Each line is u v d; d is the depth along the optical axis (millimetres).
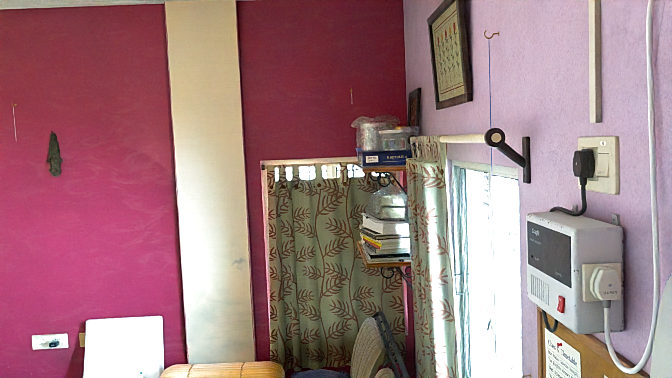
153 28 3538
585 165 1194
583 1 1228
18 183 3582
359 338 3471
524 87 1593
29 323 3651
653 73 988
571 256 1108
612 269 1069
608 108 1144
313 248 3676
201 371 3421
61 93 3549
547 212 1332
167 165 3605
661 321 907
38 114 3554
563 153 1362
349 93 3608
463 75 2114
